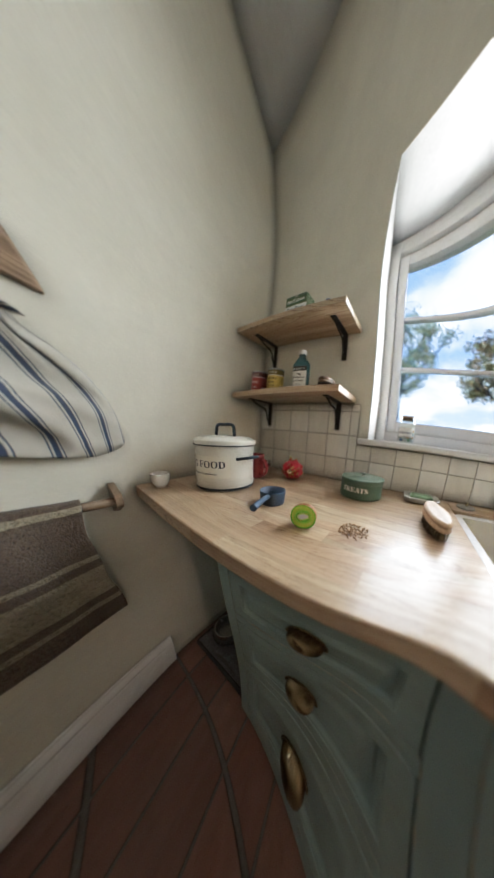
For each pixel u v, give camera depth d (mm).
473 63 469
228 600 368
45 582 330
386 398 843
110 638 486
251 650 385
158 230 441
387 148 541
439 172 549
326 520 421
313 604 202
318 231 665
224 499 482
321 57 606
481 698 129
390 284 721
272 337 763
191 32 515
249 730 522
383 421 868
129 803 470
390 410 858
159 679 609
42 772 467
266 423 960
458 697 165
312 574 246
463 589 212
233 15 596
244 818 448
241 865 426
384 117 541
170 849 437
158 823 453
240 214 612
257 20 598
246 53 622
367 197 573
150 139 441
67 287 348
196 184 505
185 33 506
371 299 625
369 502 563
